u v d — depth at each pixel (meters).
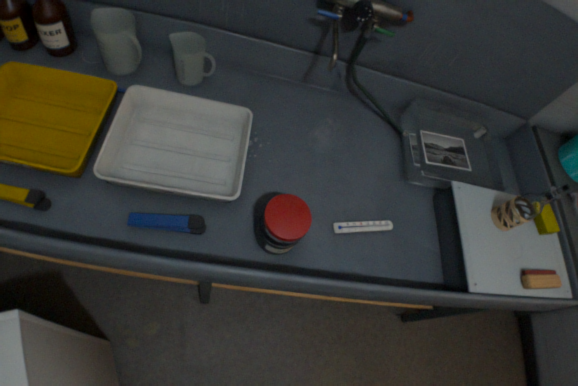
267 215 0.649
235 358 1.322
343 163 0.936
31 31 0.789
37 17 0.710
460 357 1.588
